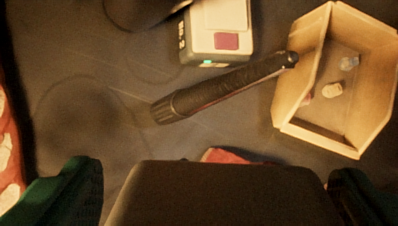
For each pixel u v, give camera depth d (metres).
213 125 0.501
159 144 0.476
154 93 0.481
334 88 0.533
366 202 0.138
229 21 0.466
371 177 0.572
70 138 0.444
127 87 0.471
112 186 0.453
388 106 0.500
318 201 0.063
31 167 0.427
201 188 0.066
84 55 0.458
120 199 0.063
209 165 0.075
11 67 0.432
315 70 0.468
